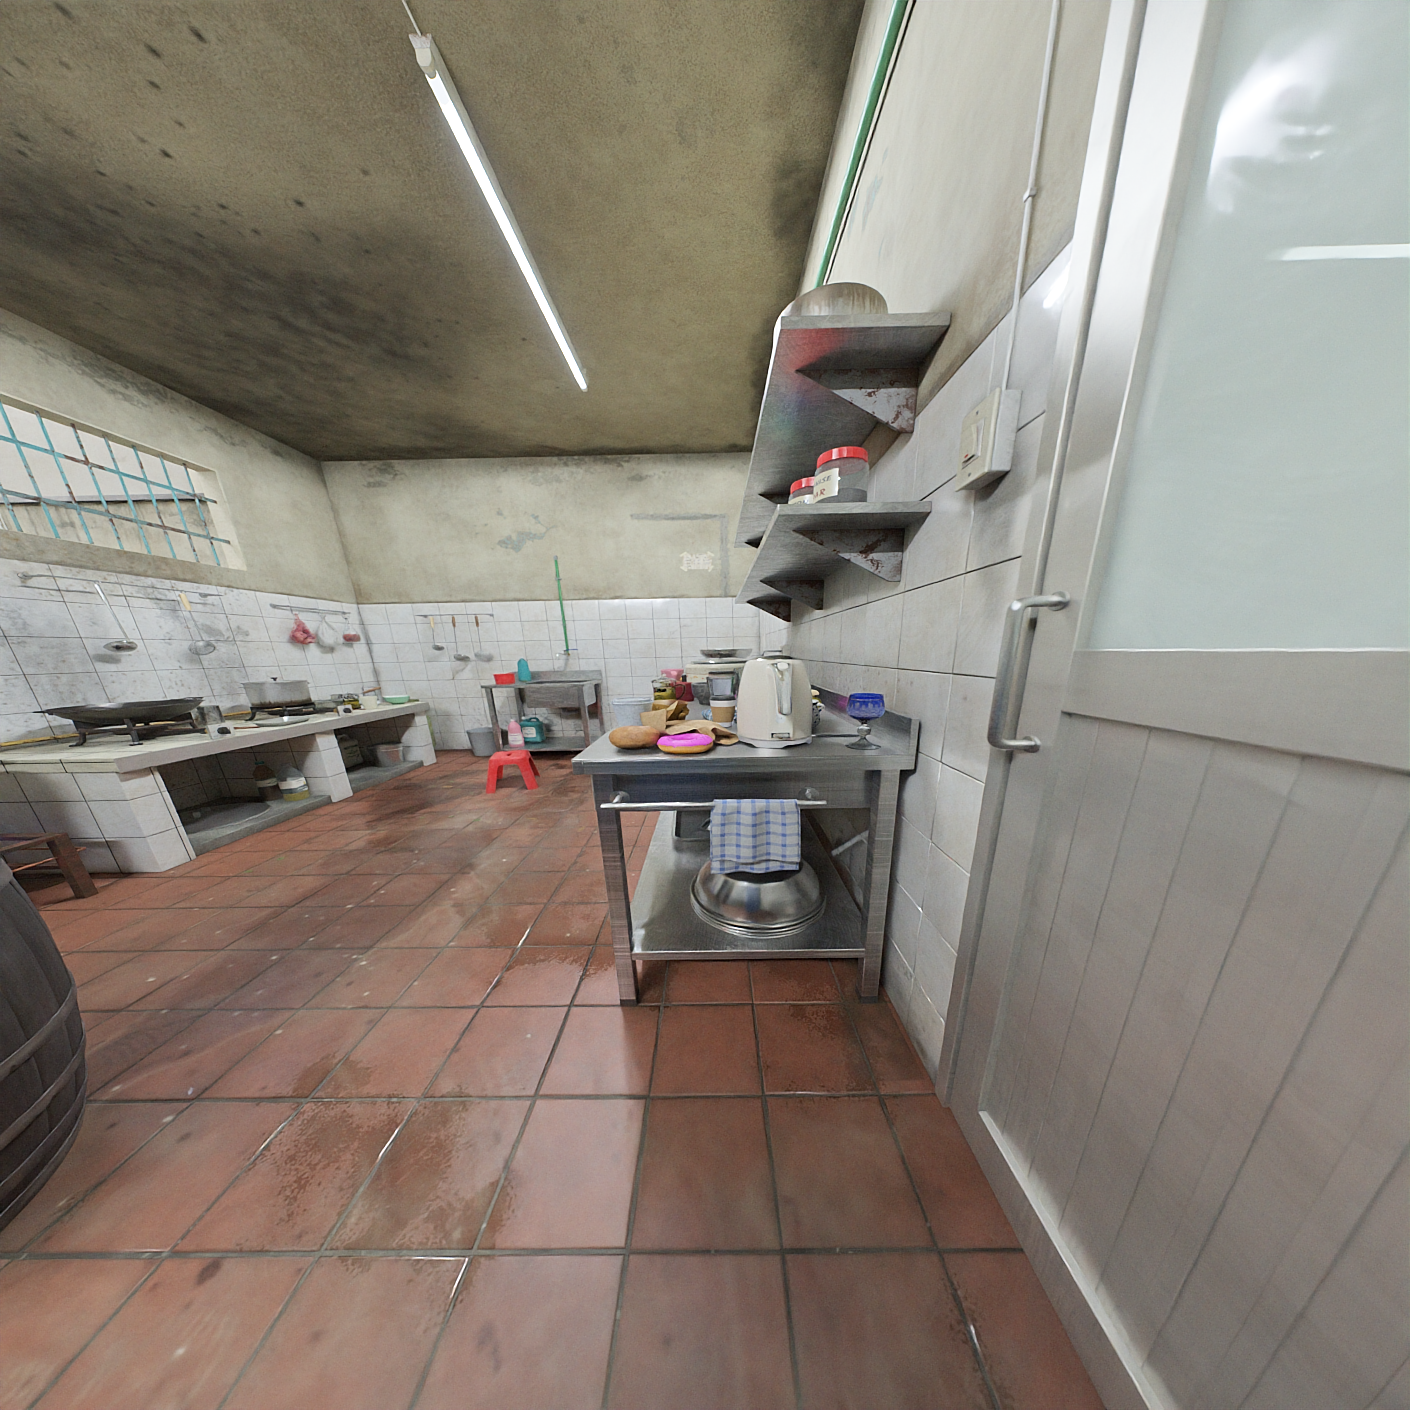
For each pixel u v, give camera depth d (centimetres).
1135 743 39.0
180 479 323.5
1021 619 45.5
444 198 127.7
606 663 337.1
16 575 165.3
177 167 118.4
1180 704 34.2
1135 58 36.2
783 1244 56.5
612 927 88.6
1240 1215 32.3
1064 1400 44.4
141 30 92.6
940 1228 57.7
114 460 197.1
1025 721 51.3
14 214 129.9
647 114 108.7
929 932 76.2
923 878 77.7
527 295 162.8
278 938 120.1
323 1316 51.0
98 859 157.3
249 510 250.2
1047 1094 51.2
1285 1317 29.8
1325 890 27.2
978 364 57.4
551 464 297.2
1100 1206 44.6
